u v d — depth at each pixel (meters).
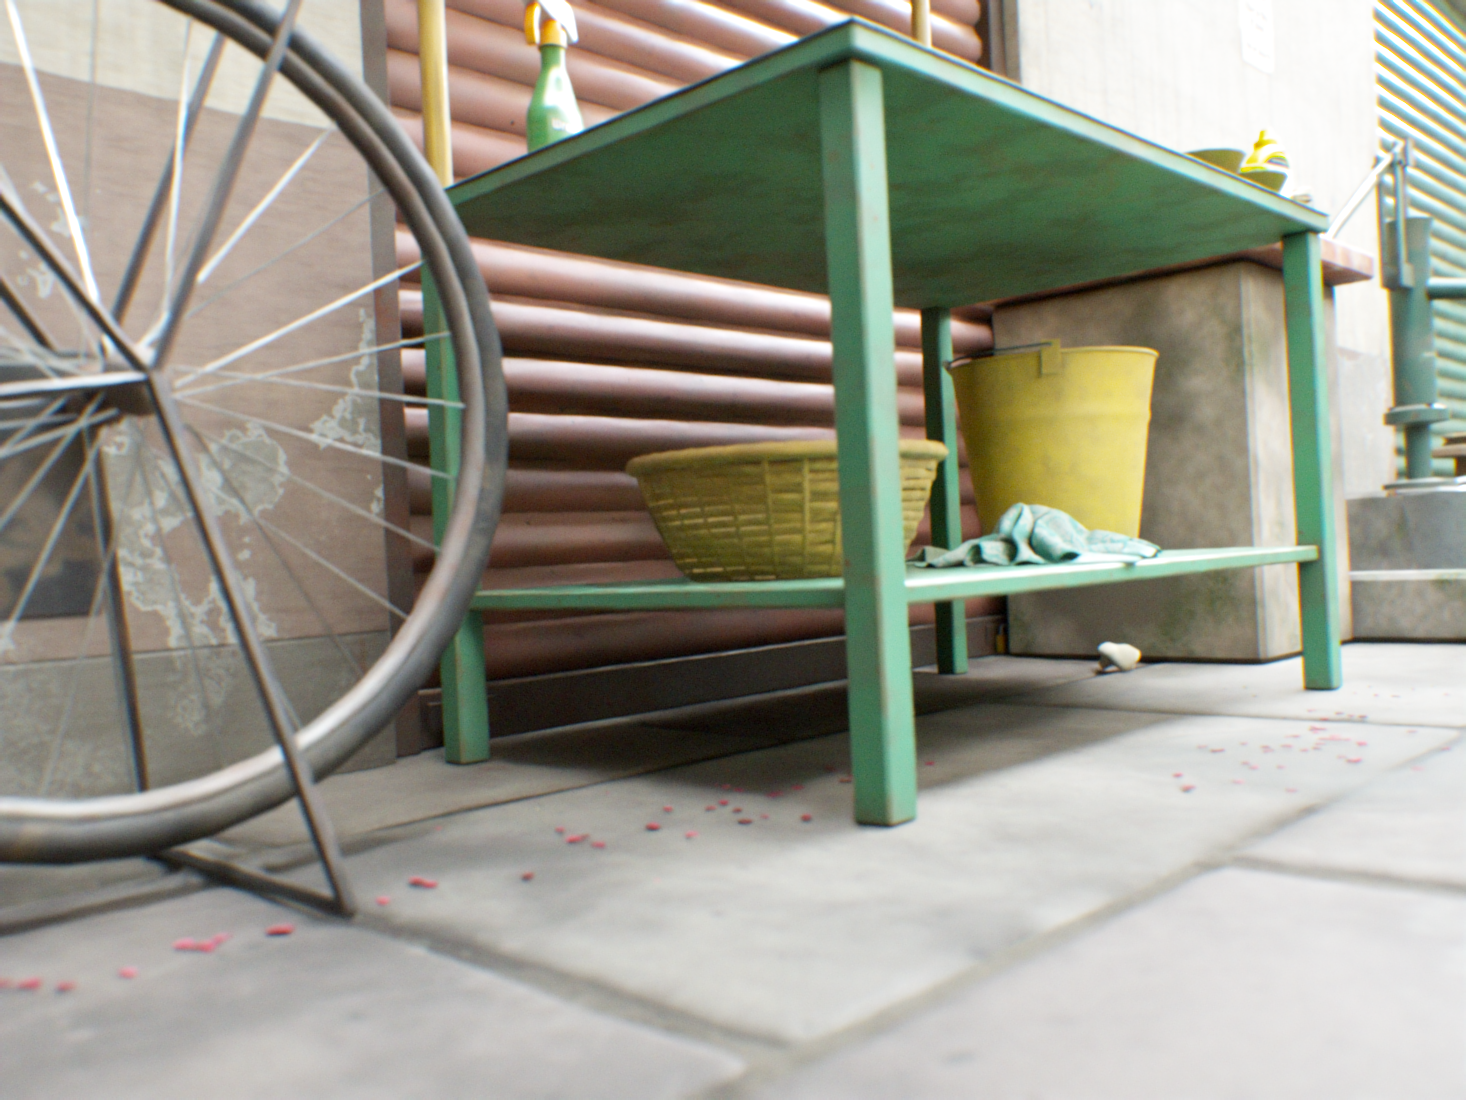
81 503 0.950
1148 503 2.257
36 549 0.927
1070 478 1.739
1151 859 0.914
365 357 1.514
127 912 0.909
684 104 1.175
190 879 0.998
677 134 1.226
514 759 1.519
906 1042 0.609
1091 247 1.804
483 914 0.857
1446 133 4.907
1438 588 2.316
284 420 1.440
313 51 1.025
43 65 1.272
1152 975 0.684
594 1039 0.632
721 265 1.802
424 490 1.631
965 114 1.210
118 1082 0.605
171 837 0.925
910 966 0.711
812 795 1.211
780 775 1.328
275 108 1.445
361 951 0.791
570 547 1.796
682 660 1.924
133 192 1.330
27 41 1.263
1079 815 1.067
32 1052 0.649
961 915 0.802
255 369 1.418
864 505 1.056
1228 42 3.333
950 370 1.849
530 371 1.759
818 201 1.491
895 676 1.060
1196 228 1.721
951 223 1.627
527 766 1.463
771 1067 0.595
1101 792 1.159
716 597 1.196
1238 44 3.379
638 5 1.927
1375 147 4.132
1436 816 1.002
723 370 2.052
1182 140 3.116
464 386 1.133
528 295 1.777
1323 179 3.790
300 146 1.465
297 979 0.743
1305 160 3.692
